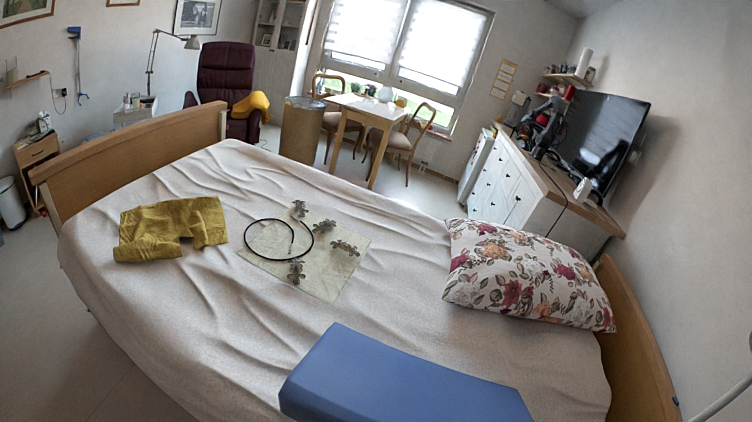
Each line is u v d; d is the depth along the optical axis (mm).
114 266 476
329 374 386
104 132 1596
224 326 503
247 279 631
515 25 2246
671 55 642
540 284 676
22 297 562
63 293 776
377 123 2306
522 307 665
